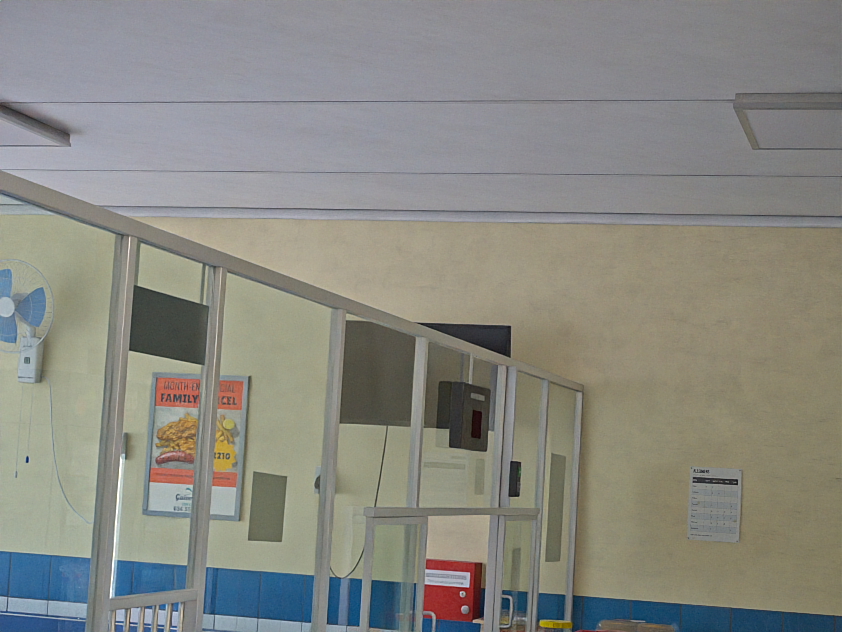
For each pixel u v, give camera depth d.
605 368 7.187
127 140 6.231
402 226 7.496
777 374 6.991
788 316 7.003
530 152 6.005
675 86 4.904
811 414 6.938
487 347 7.065
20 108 5.770
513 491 5.780
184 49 4.814
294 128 5.831
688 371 7.091
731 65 4.628
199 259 3.359
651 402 7.120
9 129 5.922
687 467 7.052
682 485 7.050
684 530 7.029
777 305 7.020
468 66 4.814
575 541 7.125
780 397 6.978
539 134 5.688
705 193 6.612
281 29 4.532
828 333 6.952
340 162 6.416
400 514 4.597
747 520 6.964
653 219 7.148
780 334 7.004
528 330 7.294
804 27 4.214
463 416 5.204
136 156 6.547
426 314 7.425
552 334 7.264
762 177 6.191
